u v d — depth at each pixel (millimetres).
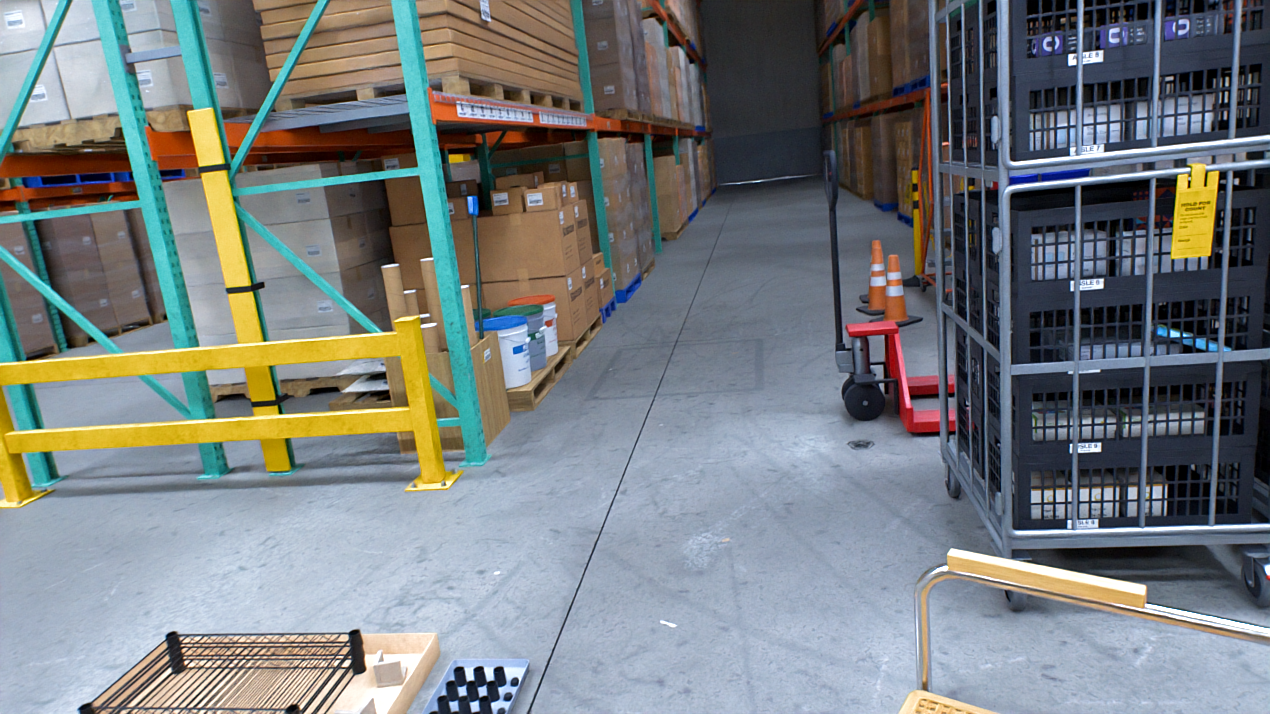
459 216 5594
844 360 3817
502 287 5653
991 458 2532
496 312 4996
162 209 3831
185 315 3930
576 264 5880
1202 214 1915
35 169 4343
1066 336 2085
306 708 2034
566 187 5833
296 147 4980
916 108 9712
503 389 4362
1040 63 1958
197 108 3643
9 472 4002
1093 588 1105
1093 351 2128
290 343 3607
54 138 4038
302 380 5454
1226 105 2390
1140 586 1087
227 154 3733
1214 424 2024
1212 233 1926
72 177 8729
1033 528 2216
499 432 4251
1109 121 1963
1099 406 2112
